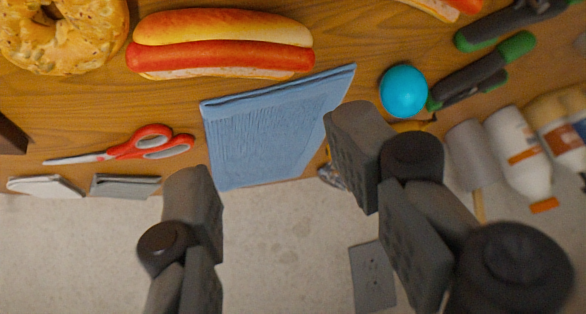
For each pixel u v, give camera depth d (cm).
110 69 24.0
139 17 19.3
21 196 62.5
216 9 16.5
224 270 39.1
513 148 15.1
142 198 48.8
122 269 45.8
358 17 15.6
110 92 26.5
